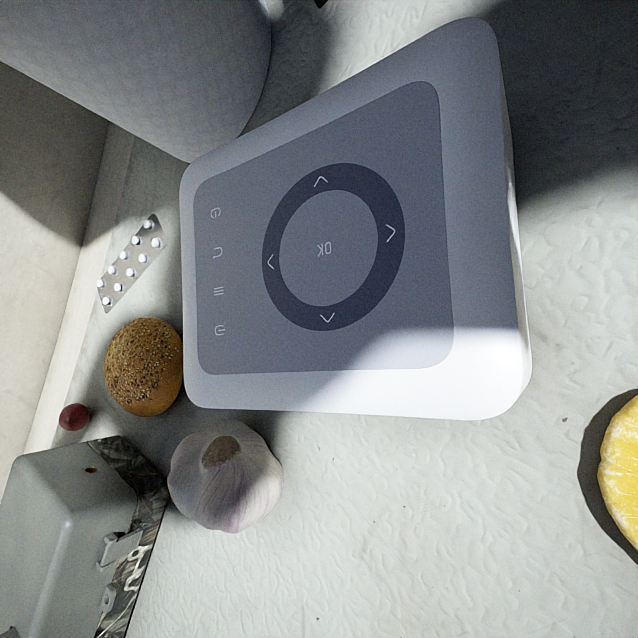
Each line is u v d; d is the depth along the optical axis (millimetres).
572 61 160
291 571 220
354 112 141
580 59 158
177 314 293
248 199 170
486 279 114
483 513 167
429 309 121
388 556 189
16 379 385
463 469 172
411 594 182
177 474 203
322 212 147
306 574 214
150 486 267
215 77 228
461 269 117
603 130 153
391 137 132
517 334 111
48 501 234
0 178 319
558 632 152
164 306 302
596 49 156
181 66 214
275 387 156
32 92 316
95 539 239
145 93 217
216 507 182
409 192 127
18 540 247
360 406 136
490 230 115
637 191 146
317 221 148
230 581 245
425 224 124
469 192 118
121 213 342
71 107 337
